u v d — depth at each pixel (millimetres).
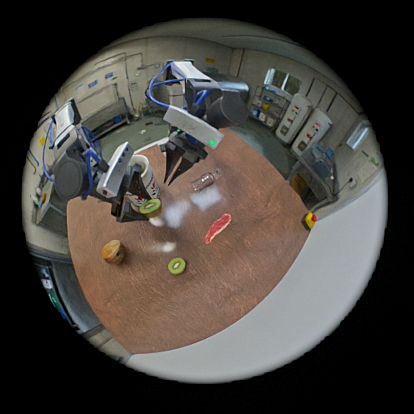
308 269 247
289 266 358
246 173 556
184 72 153
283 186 555
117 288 255
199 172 525
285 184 565
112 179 115
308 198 1405
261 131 2677
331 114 918
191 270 340
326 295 88
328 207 665
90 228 336
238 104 136
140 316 218
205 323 242
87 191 120
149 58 1006
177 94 297
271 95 2123
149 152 562
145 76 1540
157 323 217
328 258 189
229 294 307
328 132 1339
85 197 127
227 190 496
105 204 400
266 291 310
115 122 2026
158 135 2056
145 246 356
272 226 440
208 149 608
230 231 416
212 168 544
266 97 2136
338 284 76
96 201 398
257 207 474
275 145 2423
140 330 178
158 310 249
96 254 295
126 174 178
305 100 1139
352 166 437
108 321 147
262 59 1167
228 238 404
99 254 299
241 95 2442
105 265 286
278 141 2589
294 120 1776
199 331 220
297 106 1410
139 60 913
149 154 555
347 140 716
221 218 426
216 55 1585
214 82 161
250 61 1499
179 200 452
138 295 264
